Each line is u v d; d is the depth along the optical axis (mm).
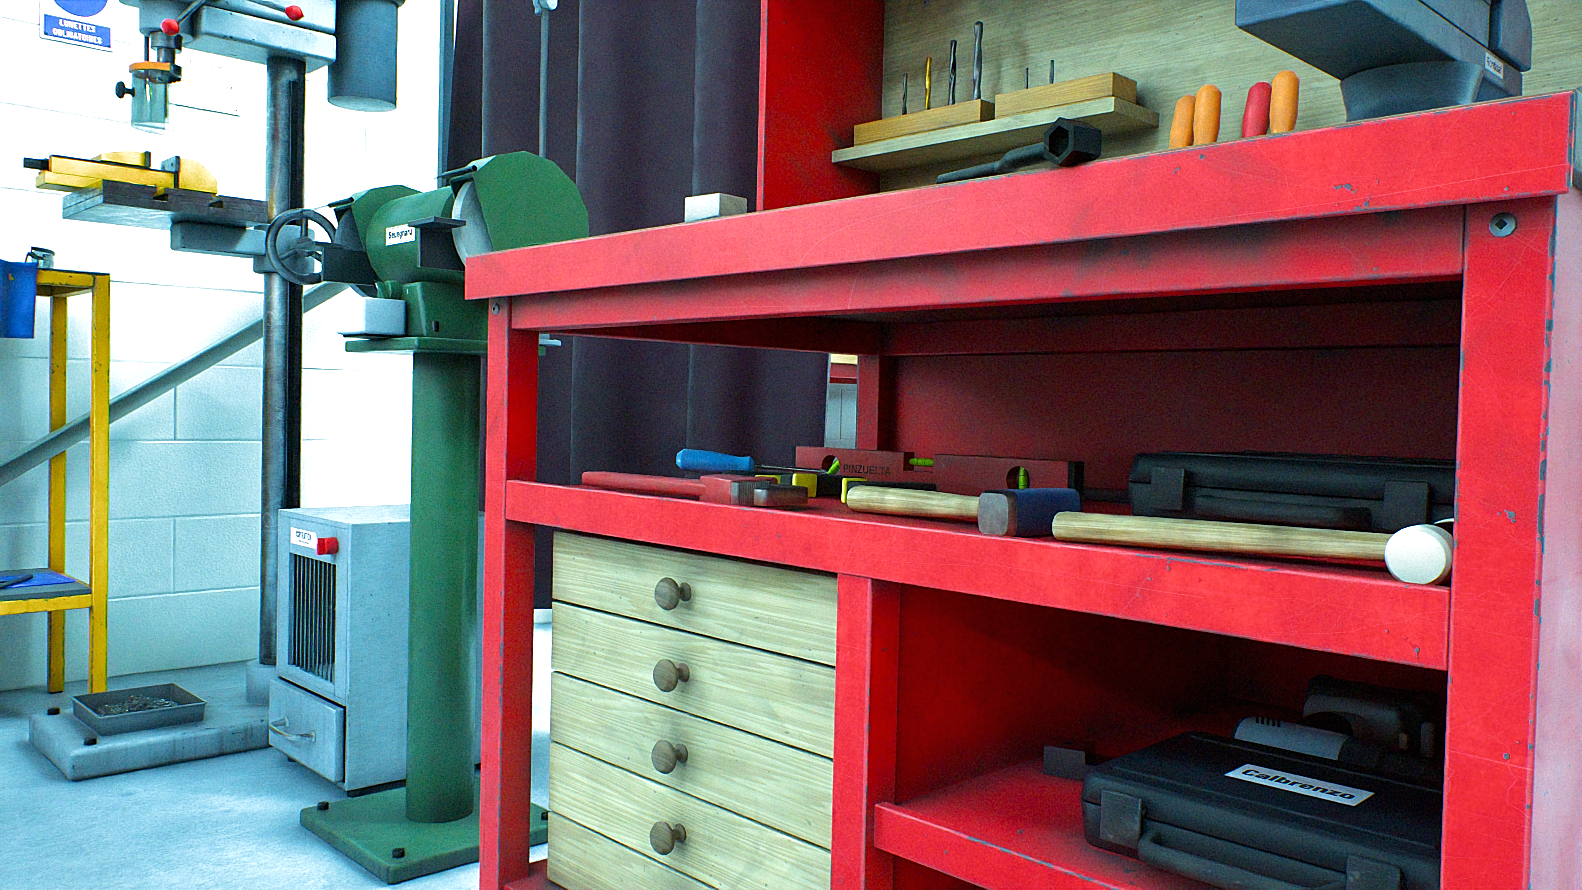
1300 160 709
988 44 1744
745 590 1183
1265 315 1425
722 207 1177
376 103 2699
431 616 1948
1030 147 858
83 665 2985
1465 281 668
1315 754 1065
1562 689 686
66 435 2840
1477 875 663
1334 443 1393
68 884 1754
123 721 2321
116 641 3034
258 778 2260
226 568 3213
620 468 2581
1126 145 1581
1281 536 865
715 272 1097
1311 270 734
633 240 1188
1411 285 1173
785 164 1754
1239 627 764
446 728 1958
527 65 2853
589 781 1379
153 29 2386
